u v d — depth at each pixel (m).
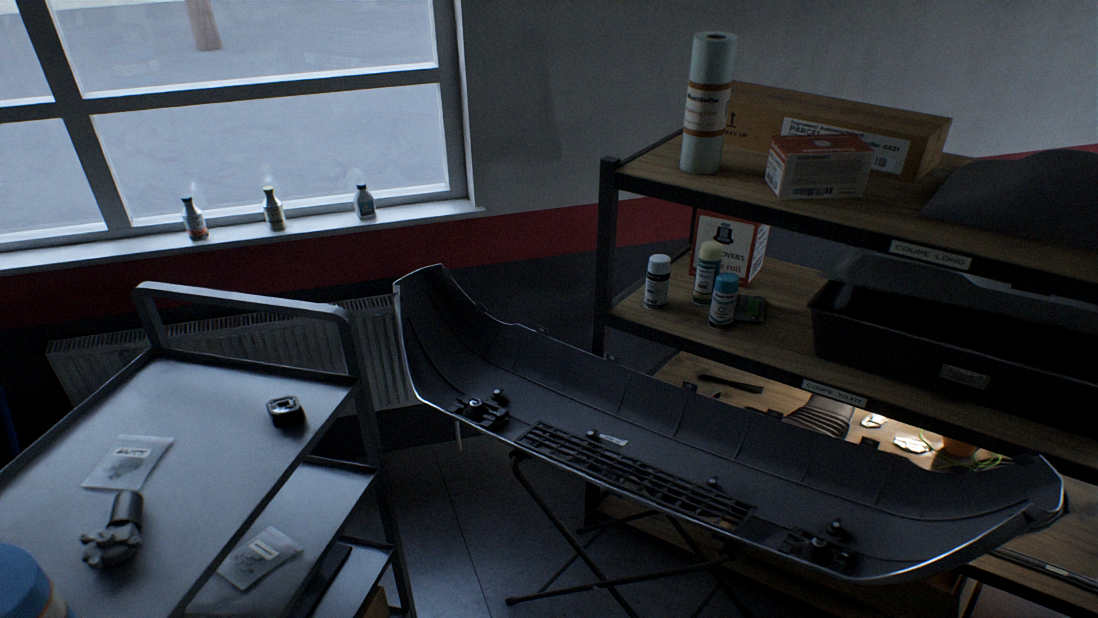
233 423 1.897
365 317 2.982
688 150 2.144
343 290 3.042
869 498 2.225
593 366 2.605
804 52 2.877
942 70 3.070
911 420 2.128
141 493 1.710
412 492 3.437
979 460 2.625
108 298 2.823
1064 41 3.122
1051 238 1.817
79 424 1.901
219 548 1.583
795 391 2.965
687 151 2.148
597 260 2.412
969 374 2.040
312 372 2.025
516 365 2.755
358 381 1.989
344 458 3.609
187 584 1.511
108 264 2.742
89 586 1.509
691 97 2.056
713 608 2.926
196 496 1.701
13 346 2.850
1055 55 3.155
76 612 1.460
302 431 1.870
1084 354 2.280
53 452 1.820
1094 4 3.046
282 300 1.923
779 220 2.009
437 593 3.002
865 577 2.018
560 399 2.661
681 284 2.652
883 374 2.212
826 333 2.213
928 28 2.938
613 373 2.573
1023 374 1.964
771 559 2.823
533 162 2.894
